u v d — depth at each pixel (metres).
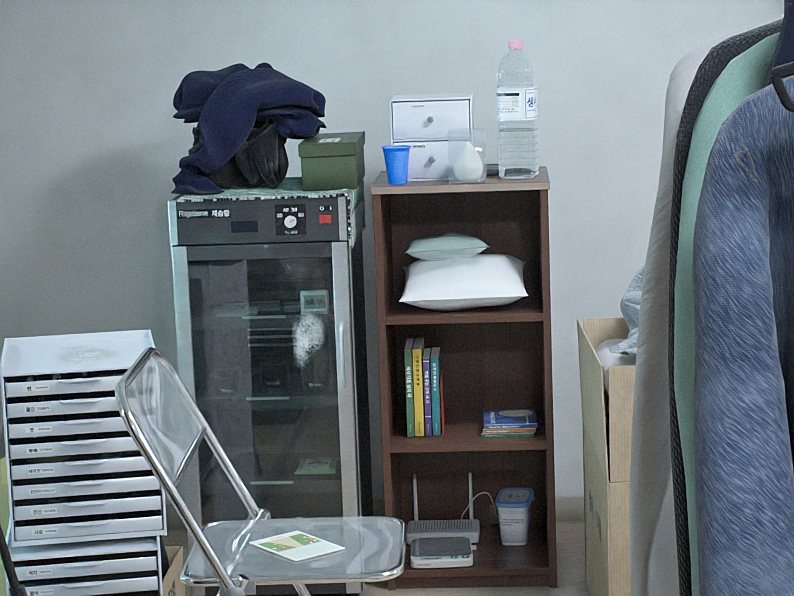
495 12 4.812
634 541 1.729
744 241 1.320
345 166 4.334
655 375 1.684
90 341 3.955
